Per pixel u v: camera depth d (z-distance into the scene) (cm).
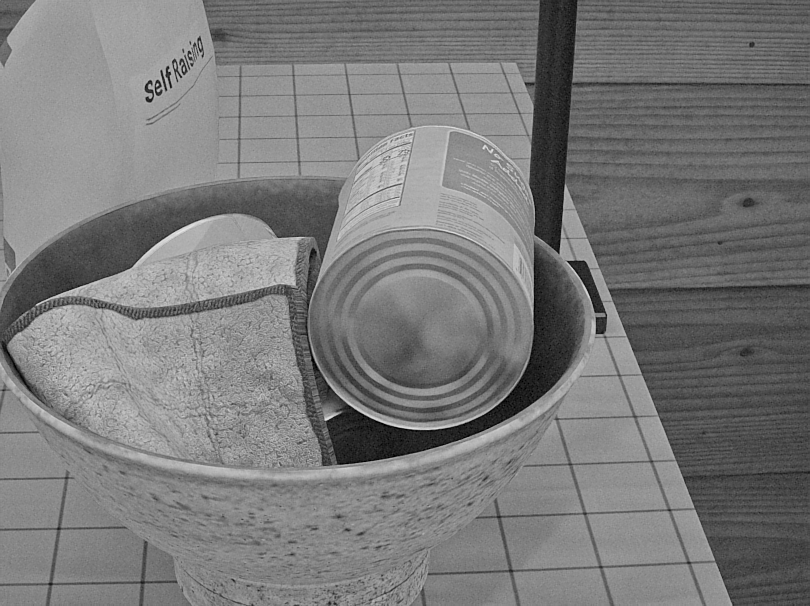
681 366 135.6
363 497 51.2
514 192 59.8
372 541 53.6
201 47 74.4
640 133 124.8
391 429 60.1
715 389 137.0
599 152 125.3
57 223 70.5
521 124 105.4
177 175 72.6
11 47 67.6
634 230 128.7
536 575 64.7
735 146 126.0
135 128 68.6
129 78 67.6
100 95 67.5
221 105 107.1
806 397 138.2
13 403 74.8
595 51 121.0
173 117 70.9
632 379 78.0
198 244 60.8
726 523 144.2
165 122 70.3
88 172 68.8
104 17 66.2
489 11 118.9
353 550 53.8
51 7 65.6
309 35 118.6
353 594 59.8
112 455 50.9
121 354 56.1
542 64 77.0
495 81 112.0
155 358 57.1
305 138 102.6
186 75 71.9
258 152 100.5
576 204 127.2
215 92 76.8
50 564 64.5
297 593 59.2
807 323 134.8
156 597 62.9
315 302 54.6
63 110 68.0
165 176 71.2
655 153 125.7
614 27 120.3
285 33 118.3
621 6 119.6
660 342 134.4
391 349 55.1
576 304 60.1
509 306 54.1
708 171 126.8
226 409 56.1
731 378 136.6
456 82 111.7
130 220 65.9
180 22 72.1
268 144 101.6
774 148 126.4
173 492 51.3
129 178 69.5
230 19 117.5
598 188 126.7
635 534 67.2
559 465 71.6
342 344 55.2
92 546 65.6
